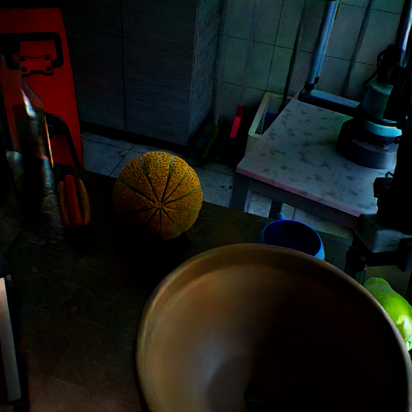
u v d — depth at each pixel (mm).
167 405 448
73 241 708
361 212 900
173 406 463
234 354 571
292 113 1190
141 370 416
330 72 2294
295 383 550
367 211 902
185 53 1964
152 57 2019
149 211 642
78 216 693
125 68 2092
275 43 2283
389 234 522
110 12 1945
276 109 2448
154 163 655
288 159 1019
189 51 1953
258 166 986
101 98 2231
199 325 551
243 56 2370
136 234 696
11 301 596
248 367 561
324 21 964
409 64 607
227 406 521
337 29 2160
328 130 1139
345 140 1036
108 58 2085
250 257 561
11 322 534
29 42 1519
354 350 518
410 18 607
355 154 1023
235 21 2272
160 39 1957
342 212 923
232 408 520
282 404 529
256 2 1930
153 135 2281
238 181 999
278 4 2166
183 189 652
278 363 568
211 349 559
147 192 637
